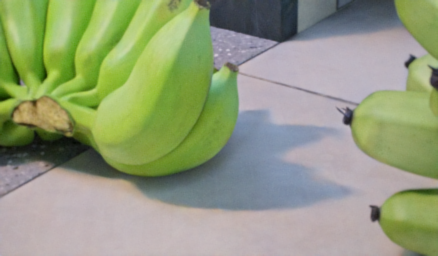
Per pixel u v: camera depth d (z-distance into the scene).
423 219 0.433
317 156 0.558
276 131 0.592
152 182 0.534
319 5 0.789
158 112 0.473
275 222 0.489
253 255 0.461
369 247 0.465
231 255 0.461
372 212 0.450
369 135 0.430
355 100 0.634
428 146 0.425
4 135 0.563
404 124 0.423
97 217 0.499
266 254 0.461
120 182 0.535
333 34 0.759
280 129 0.595
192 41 0.462
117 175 0.543
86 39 0.540
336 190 0.519
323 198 0.511
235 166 0.549
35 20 0.556
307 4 0.771
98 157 0.565
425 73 0.503
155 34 0.518
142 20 0.521
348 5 0.834
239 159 0.558
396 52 0.717
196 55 0.464
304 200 0.510
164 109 0.472
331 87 0.656
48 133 0.568
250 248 0.467
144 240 0.477
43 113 0.526
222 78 0.507
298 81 0.668
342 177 0.533
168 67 0.462
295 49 0.730
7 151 0.576
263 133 0.590
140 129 0.480
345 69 0.687
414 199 0.438
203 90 0.474
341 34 0.759
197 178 0.537
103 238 0.480
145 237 0.479
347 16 0.801
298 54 0.719
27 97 0.530
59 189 0.529
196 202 0.511
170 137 0.486
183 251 0.466
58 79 0.542
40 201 0.517
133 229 0.487
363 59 0.705
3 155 0.571
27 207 0.511
